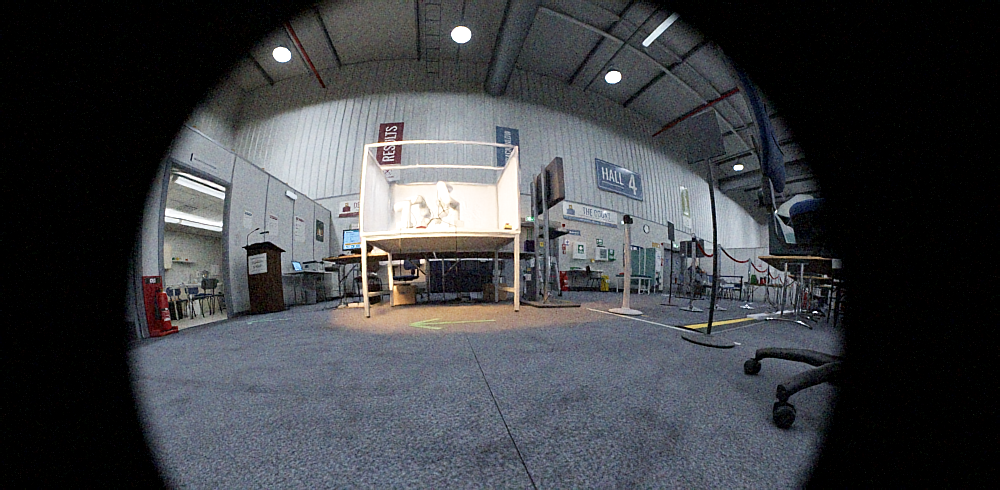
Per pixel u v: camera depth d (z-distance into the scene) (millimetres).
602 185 6588
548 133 5900
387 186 2225
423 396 500
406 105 4902
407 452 311
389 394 501
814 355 213
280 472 212
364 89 4414
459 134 5460
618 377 562
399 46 3795
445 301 3136
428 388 542
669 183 7234
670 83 4070
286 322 1583
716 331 1011
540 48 4119
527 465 287
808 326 845
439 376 618
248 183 2073
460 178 5772
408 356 788
